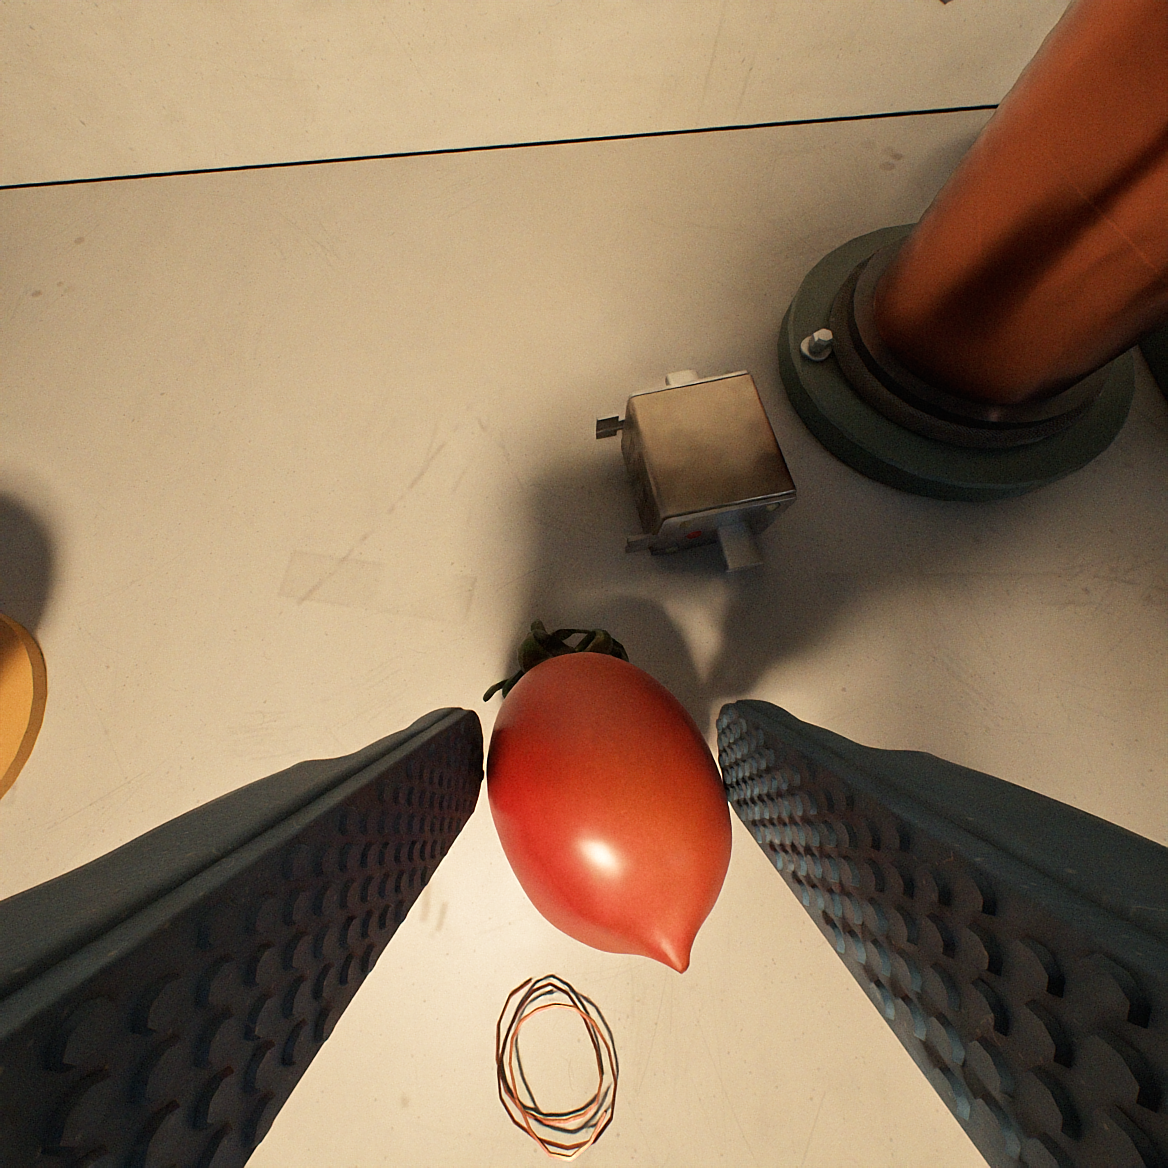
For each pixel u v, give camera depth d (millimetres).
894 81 202
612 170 211
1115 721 135
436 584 157
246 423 179
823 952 122
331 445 175
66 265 208
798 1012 119
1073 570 149
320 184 217
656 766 79
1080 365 126
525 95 201
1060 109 95
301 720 145
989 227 113
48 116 200
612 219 202
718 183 206
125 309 199
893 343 147
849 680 142
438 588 156
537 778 80
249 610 157
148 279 204
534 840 77
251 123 206
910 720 138
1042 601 146
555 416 174
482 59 189
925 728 137
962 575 150
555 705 89
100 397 186
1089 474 158
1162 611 144
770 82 201
